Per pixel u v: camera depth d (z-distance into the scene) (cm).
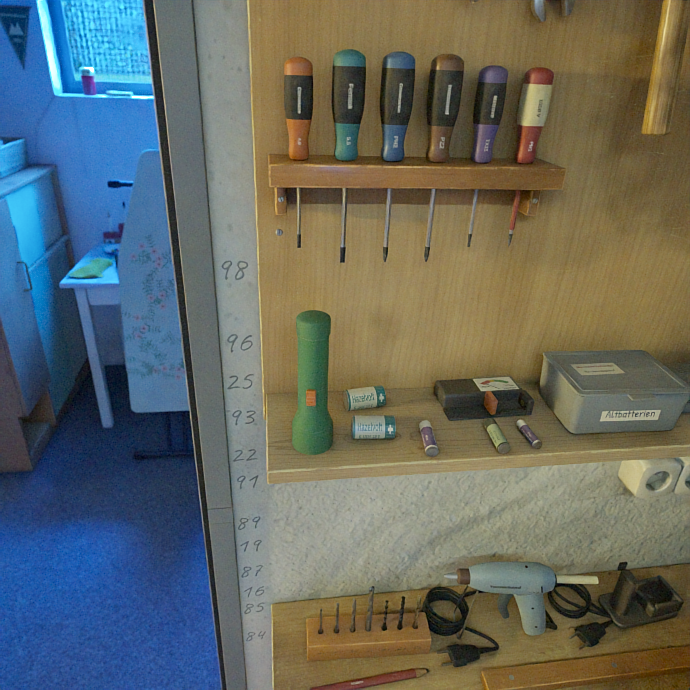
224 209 59.7
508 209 62.3
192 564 196.6
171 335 231.3
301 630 84.5
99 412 277.9
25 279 225.0
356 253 62.2
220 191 58.7
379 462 57.9
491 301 67.5
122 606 180.6
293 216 59.3
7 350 209.5
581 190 62.5
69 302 286.0
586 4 53.6
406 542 87.8
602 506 90.3
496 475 83.7
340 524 83.9
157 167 214.5
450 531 88.0
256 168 56.4
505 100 56.8
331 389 70.2
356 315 65.8
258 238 59.8
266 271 61.7
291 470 56.3
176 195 57.3
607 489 88.6
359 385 70.5
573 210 63.5
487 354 71.1
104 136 264.9
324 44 52.1
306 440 57.7
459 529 88.1
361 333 67.0
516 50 54.7
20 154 247.4
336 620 79.6
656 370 66.0
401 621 80.9
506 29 53.7
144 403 236.8
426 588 93.7
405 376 70.9
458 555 90.9
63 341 271.7
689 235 67.1
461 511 86.3
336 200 59.1
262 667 97.4
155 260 222.9
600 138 60.0
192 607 181.2
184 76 52.4
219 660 97.4
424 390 71.2
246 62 53.5
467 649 81.3
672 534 96.2
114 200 279.0
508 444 59.5
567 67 56.1
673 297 71.0
